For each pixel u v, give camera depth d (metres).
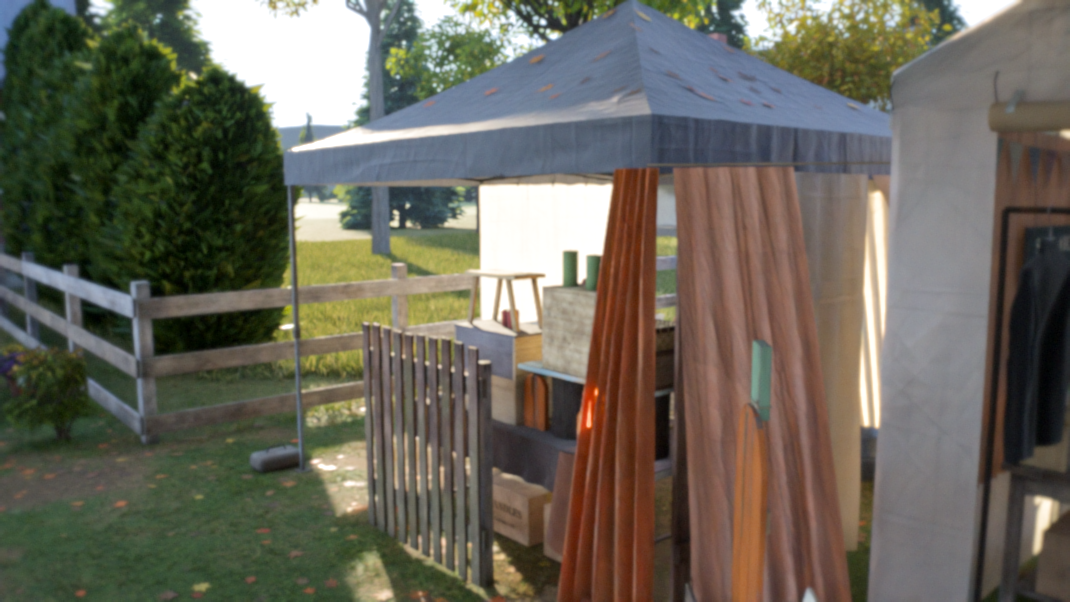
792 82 4.830
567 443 3.745
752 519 2.548
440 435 4.390
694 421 3.041
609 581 3.188
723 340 2.982
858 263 3.858
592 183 7.007
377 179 4.392
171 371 6.067
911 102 2.613
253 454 5.489
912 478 2.710
